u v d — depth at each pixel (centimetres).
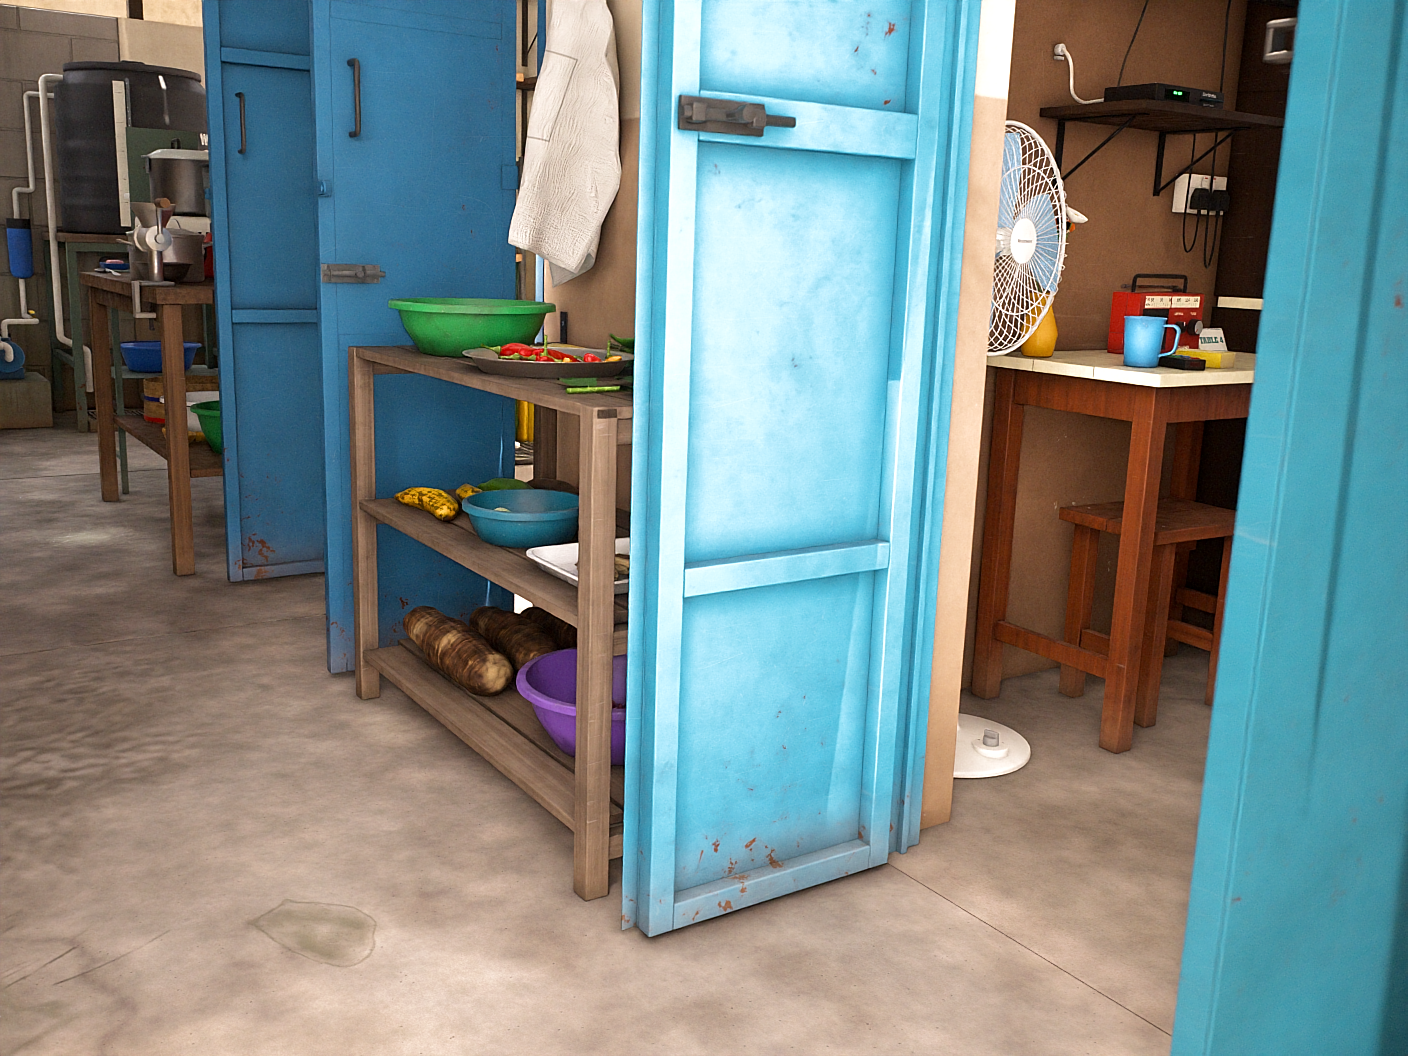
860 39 173.5
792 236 173.5
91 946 174.3
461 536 232.8
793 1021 163.0
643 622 172.7
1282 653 97.9
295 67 335.8
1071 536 301.7
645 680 173.5
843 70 172.9
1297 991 109.6
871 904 192.9
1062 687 288.8
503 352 223.2
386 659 262.6
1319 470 95.9
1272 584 95.3
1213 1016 102.7
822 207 175.4
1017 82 264.2
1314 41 88.8
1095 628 313.4
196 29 672.7
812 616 188.7
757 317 172.8
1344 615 102.0
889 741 198.3
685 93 156.5
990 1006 167.7
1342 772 106.7
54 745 241.0
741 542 178.7
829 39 170.7
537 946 178.2
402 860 201.4
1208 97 263.5
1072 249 283.0
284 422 354.5
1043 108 268.1
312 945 176.5
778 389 177.2
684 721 179.2
